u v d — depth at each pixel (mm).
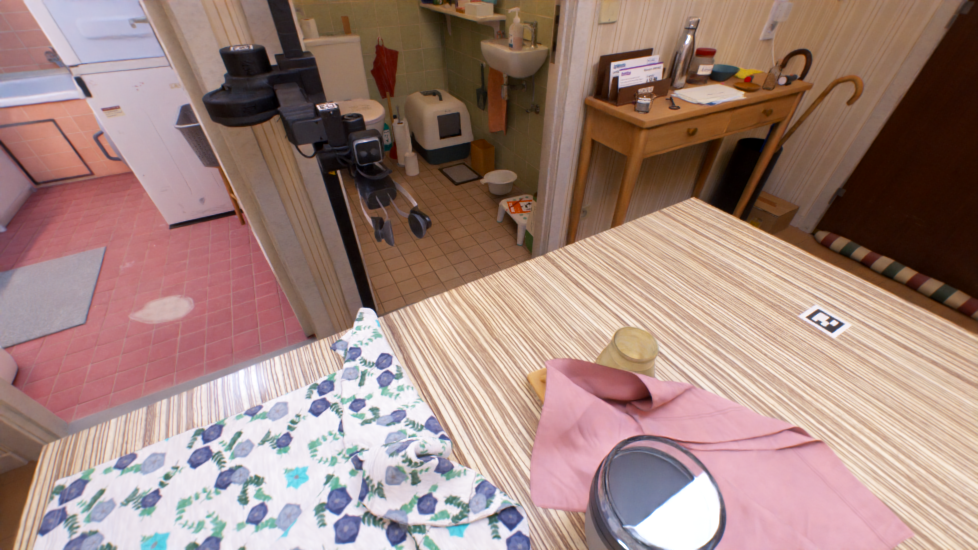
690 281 775
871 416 550
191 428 547
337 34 2513
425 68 2953
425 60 2919
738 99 1349
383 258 2023
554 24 1284
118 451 523
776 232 2158
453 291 760
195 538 441
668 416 548
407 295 1804
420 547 418
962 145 1570
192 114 1970
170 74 1865
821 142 1982
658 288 760
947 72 1545
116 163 2799
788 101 1507
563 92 1351
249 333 1635
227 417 557
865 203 1902
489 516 454
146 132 1950
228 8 831
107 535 444
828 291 749
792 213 2109
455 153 2896
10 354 1565
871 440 523
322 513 441
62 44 1652
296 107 657
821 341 655
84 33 1661
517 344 657
